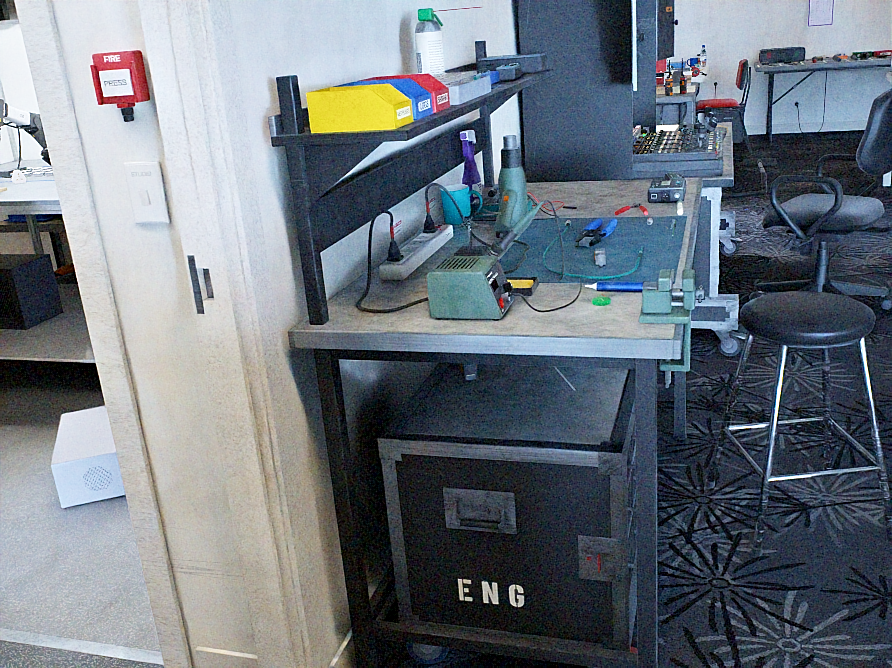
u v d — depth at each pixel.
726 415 2.605
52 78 1.633
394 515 1.893
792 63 8.687
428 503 1.859
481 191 2.650
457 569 1.895
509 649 1.837
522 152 3.717
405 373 2.388
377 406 2.197
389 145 2.236
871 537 2.410
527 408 1.919
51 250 5.652
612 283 1.747
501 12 3.317
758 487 2.701
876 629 2.065
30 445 3.424
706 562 2.363
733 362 3.637
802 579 2.262
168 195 1.664
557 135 3.562
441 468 1.820
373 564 2.195
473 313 1.647
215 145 1.489
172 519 1.939
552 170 3.616
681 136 3.923
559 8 3.397
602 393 1.962
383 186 2.010
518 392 2.004
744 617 2.142
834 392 3.290
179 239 1.690
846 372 3.452
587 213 2.440
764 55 8.875
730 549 2.410
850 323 2.227
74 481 2.905
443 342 1.598
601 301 1.676
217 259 1.548
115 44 1.590
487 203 2.479
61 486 2.897
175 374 1.802
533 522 1.801
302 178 1.607
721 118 9.013
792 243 5.275
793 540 2.426
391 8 2.228
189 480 1.887
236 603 1.970
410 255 2.020
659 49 4.571
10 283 4.011
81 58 1.619
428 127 1.613
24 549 2.706
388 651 2.130
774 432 2.311
